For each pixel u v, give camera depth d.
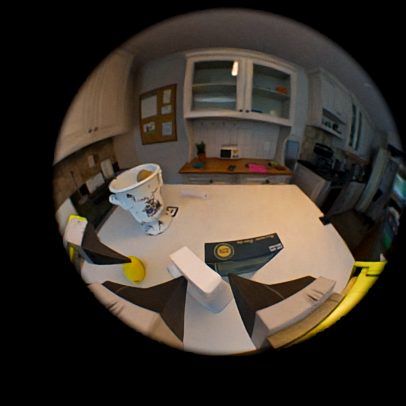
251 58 0.501
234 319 0.097
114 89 0.261
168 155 1.273
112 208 0.394
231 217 0.438
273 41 0.285
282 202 0.535
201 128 1.126
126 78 0.307
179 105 0.955
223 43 0.428
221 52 0.453
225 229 0.381
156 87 0.755
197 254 0.279
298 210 0.473
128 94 0.623
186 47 0.412
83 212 0.192
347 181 0.261
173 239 0.314
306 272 0.195
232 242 0.154
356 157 0.200
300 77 0.729
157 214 0.303
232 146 1.227
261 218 0.435
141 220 0.262
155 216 0.296
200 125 1.093
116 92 0.306
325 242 0.277
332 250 0.231
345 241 0.828
